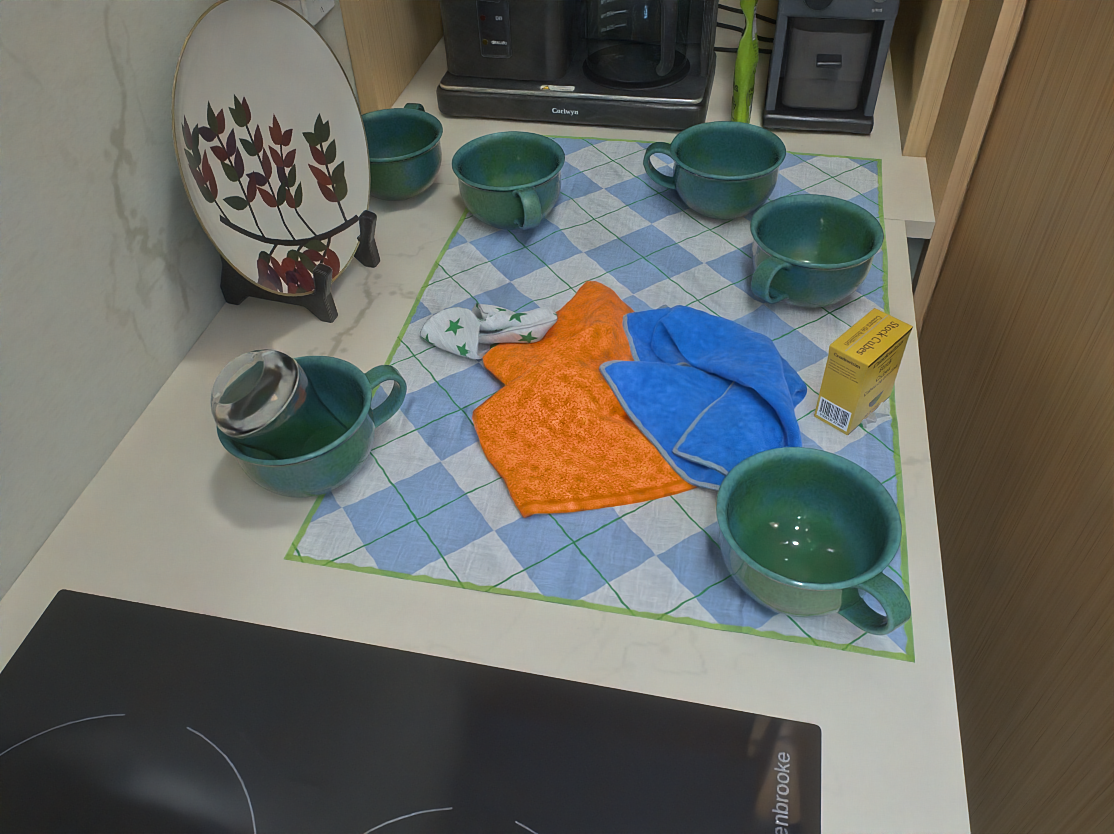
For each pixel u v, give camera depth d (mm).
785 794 508
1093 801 624
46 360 647
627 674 570
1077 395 662
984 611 820
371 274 889
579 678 569
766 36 1249
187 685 573
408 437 725
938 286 969
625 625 595
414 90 1176
